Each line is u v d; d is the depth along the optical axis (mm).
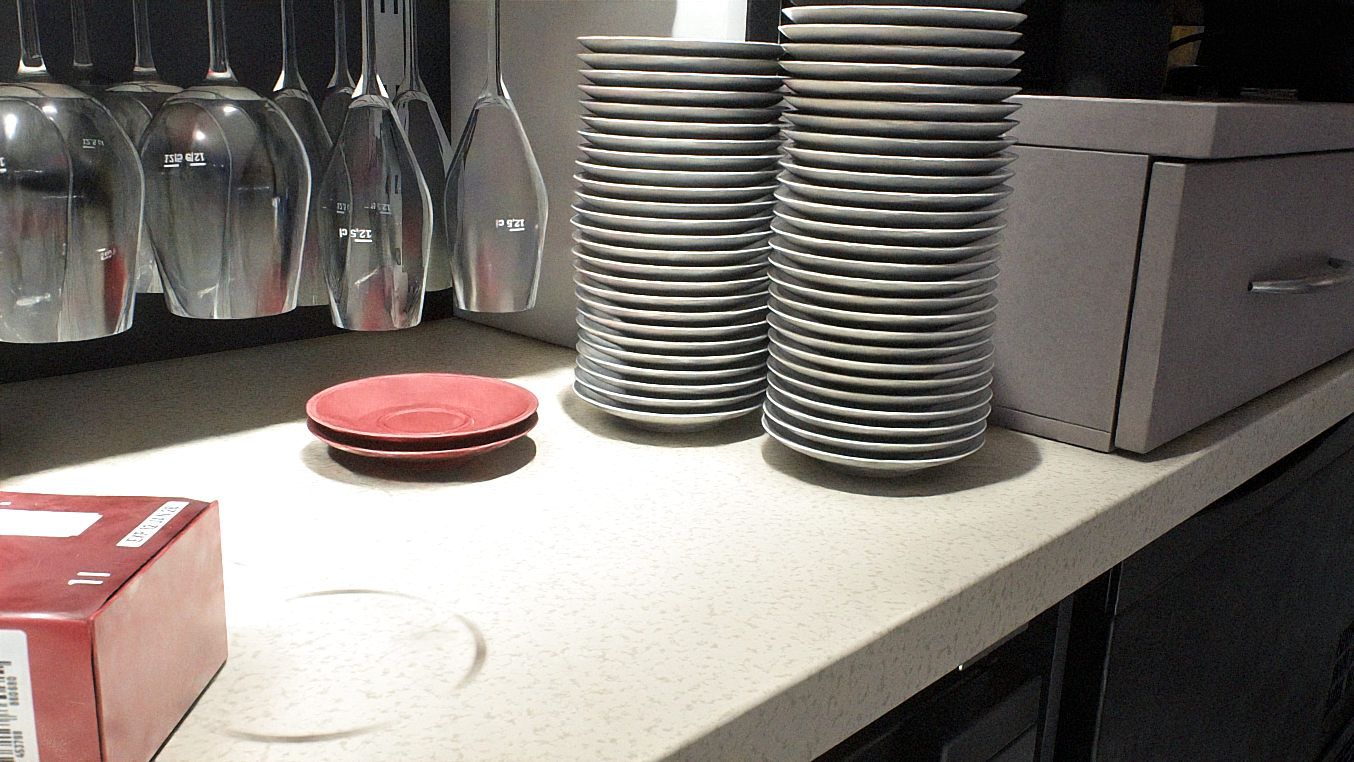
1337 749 1302
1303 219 777
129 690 326
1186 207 623
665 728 372
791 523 545
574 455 629
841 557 509
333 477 582
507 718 374
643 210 621
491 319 922
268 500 549
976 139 564
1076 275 661
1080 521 566
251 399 708
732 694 394
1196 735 861
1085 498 594
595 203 638
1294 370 833
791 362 600
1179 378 667
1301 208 769
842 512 562
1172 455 669
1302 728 1117
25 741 310
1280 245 753
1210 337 691
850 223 568
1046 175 664
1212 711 879
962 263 612
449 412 639
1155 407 649
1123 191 635
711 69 603
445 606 449
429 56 892
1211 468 693
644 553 505
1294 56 1131
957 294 618
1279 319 783
